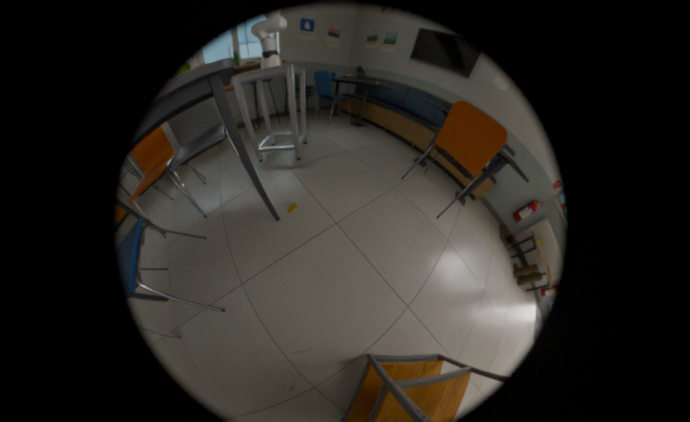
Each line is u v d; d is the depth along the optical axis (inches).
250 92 41.62
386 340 17.96
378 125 69.77
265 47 9.40
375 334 18.56
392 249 27.79
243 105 19.54
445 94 33.92
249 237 24.87
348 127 63.27
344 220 30.01
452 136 20.46
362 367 14.96
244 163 12.86
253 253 23.34
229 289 18.66
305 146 45.68
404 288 23.55
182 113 10.48
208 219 25.06
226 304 17.03
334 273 23.85
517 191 28.07
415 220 33.02
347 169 40.00
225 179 32.91
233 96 36.86
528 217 25.28
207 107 14.88
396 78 45.72
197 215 24.95
